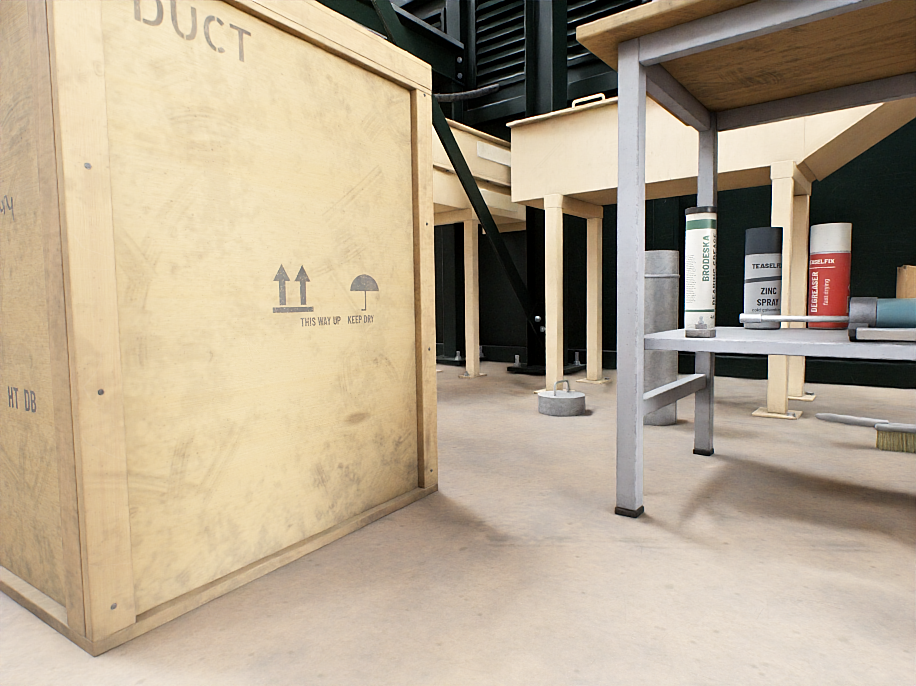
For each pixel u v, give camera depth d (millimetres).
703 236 1085
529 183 2264
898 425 1330
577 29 905
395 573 770
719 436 1499
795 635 616
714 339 895
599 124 2070
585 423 1680
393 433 1012
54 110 562
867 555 802
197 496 704
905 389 2191
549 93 2781
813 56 982
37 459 682
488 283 3442
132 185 630
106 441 599
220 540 732
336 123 879
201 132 695
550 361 2212
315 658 589
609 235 2953
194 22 684
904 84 1065
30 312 665
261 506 783
